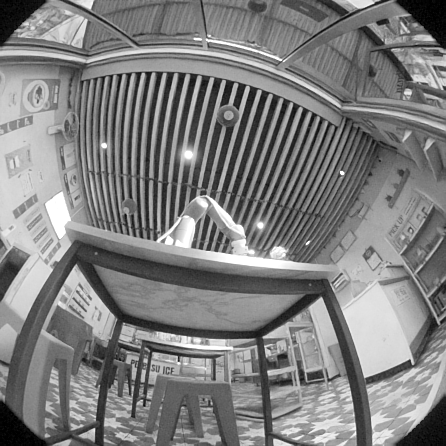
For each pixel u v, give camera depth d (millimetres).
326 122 1608
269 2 526
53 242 1625
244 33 996
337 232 2794
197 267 344
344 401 385
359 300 995
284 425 369
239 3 601
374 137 1552
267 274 366
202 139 2165
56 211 1590
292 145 2194
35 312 121
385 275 1055
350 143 1738
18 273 394
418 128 448
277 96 1508
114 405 470
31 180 1009
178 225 560
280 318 542
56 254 1700
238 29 952
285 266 359
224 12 740
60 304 1438
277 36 968
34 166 1002
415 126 475
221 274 349
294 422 373
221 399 368
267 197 2349
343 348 227
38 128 838
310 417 371
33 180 1047
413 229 1117
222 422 270
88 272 329
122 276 379
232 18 823
